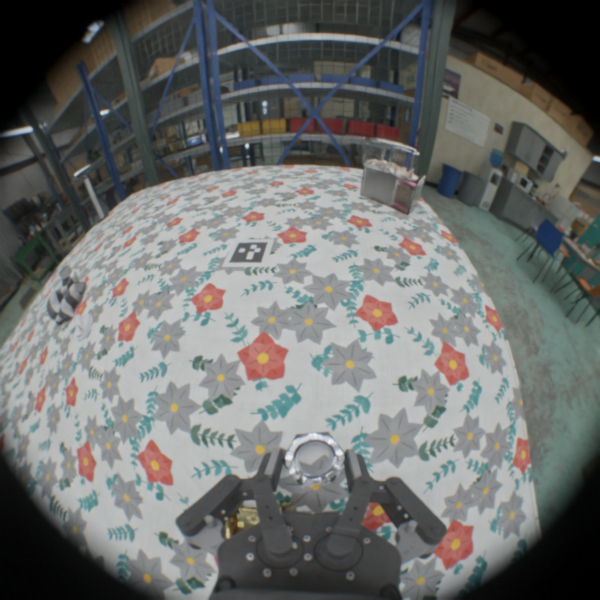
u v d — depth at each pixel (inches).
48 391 4.09
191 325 8.71
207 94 21.98
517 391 5.23
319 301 9.64
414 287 10.20
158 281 10.76
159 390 6.45
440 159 95.10
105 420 4.73
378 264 11.42
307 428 5.95
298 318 9.01
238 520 3.09
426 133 23.31
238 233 13.81
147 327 8.51
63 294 8.12
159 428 5.34
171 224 15.88
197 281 10.65
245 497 2.97
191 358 7.60
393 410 6.18
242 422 6.02
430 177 108.61
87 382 5.68
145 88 16.23
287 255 11.96
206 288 10.28
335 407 6.44
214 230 14.33
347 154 93.95
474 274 11.05
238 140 31.65
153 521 2.26
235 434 5.70
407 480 4.19
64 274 8.16
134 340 7.93
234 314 9.16
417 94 17.64
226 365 7.49
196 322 8.83
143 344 7.83
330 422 6.07
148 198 23.97
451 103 57.72
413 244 12.97
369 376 7.16
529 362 28.45
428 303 9.44
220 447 5.30
